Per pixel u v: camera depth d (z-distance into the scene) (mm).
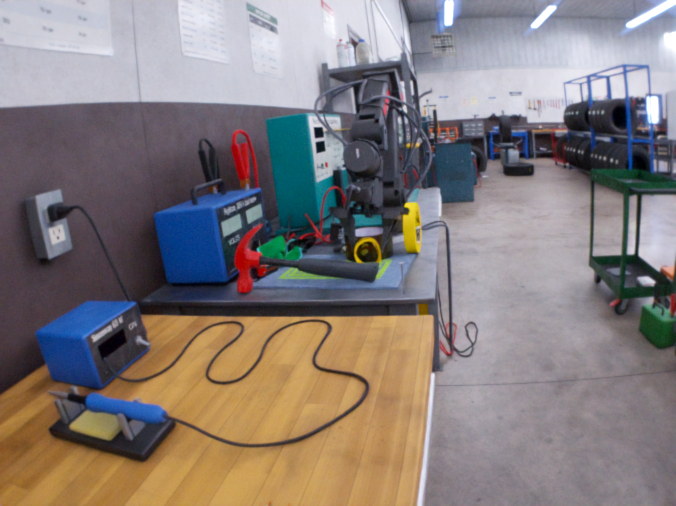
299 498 339
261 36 1616
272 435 428
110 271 840
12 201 593
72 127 724
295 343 629
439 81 12803
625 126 6285
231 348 634
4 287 575
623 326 2200
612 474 1225
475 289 3083
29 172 627
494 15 11574
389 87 1003
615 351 1975
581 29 11074
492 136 12938
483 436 1594
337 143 1556
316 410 465
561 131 11684
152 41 953
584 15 10704
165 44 1008
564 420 1576
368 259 954
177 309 901
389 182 1086
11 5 554
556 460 1372
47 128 661
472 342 2331
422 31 12412
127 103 883
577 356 2014
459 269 3541
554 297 2750
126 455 394
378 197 891
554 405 1685
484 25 11882
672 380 1620
